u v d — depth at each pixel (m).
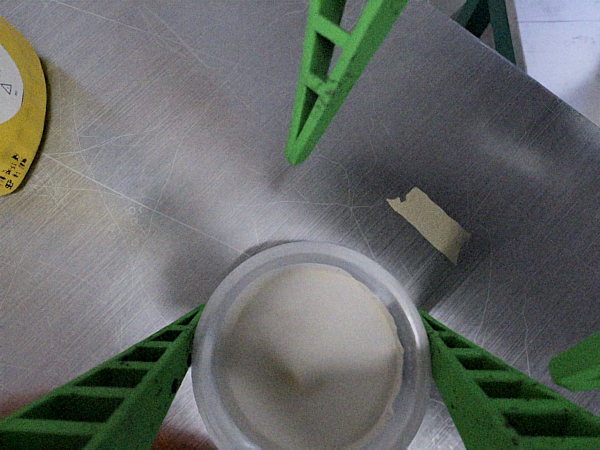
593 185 0.144
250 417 0.107
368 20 0.063
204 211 0.152
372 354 0.108
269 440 0.105
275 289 0.115
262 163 0.155
